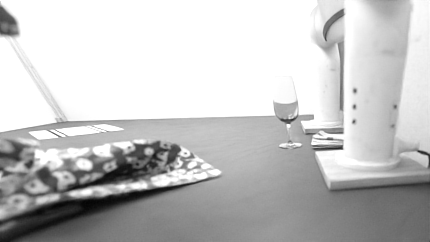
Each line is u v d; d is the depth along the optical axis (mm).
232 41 997
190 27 948
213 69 1039
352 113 358
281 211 299
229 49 1010
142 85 1024
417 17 487
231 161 492
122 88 1017
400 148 402
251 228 264
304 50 1062
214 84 1071
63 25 879
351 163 386
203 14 933
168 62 997
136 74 1000
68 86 980
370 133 362
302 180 394
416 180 375
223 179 400
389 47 300
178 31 948
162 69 1006
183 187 370
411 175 368
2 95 829
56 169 322
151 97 1055
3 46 850
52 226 270
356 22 297
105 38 920
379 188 362
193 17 933
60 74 955
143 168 432
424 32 468
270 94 1136
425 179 378
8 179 325
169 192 353
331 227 265
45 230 263
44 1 837
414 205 311
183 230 261
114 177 405
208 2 917
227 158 512
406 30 303
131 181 388
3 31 231
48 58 922
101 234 255
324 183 381
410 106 553
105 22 895
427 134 494
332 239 245
